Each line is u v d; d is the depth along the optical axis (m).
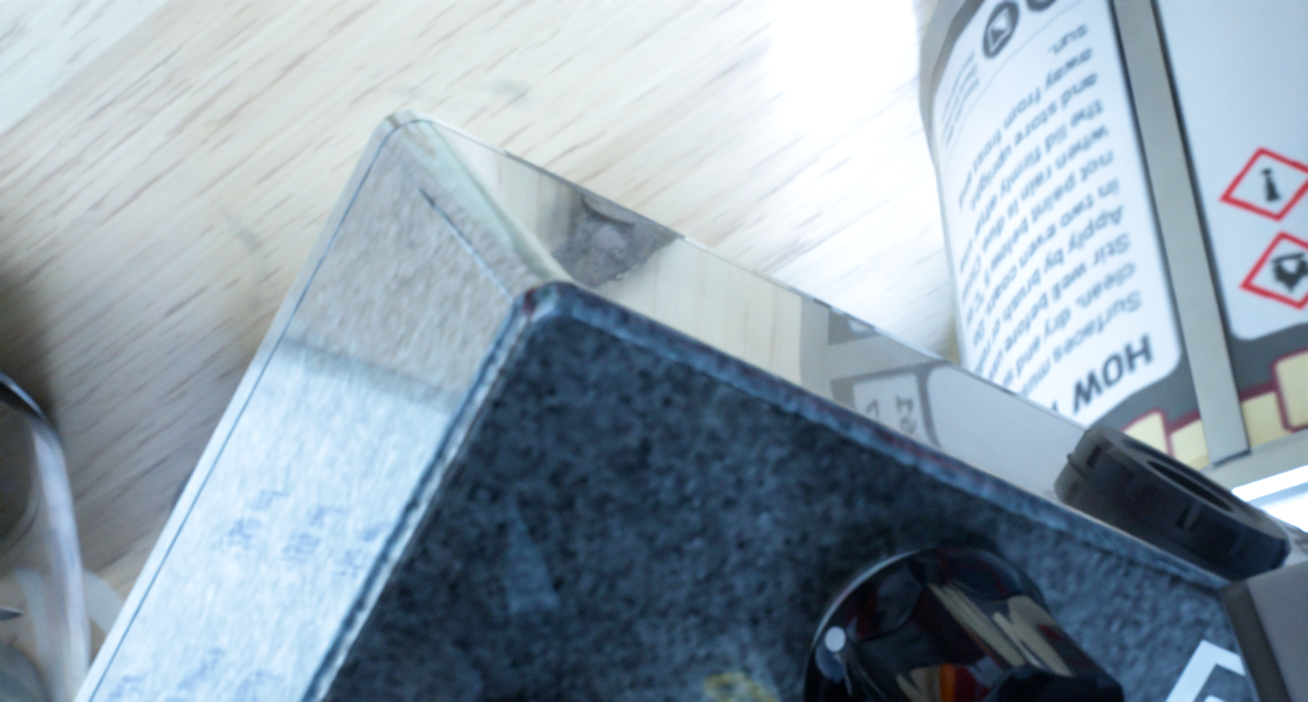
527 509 0.151
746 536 0.156
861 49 0.437
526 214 0.160
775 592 0.158
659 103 0.444
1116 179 0.373
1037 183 0.386
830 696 0.156
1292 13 0.376
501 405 0.148
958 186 0.412
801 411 0.155
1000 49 0.407
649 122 0.447
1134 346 0.355
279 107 0.442
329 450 0.161
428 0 0.427
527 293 0.148
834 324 0.181
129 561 0.527
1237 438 0.336
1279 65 0.371
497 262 0.152
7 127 0.443
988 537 0.162
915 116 0.448
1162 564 0.167
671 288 0.162
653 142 0.451
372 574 0.150
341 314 0.167
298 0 0.426
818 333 0.175
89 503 0.514
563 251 0.155
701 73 0.440
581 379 0.149
